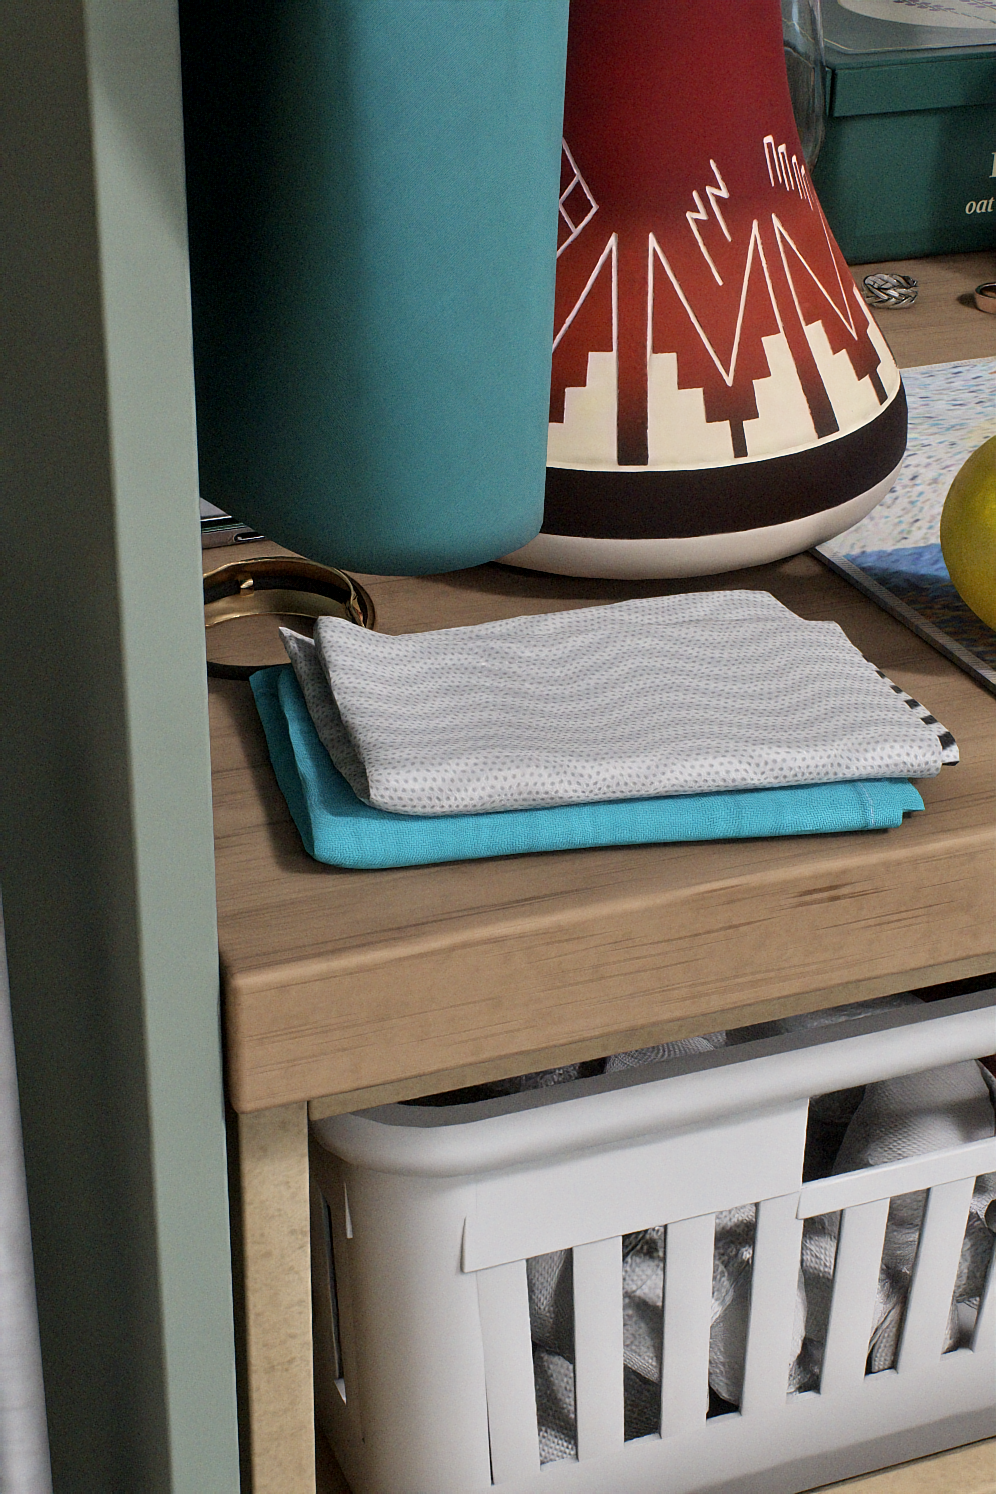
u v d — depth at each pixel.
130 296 0.479
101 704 0.540
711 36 0.691
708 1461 0.800
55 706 0.594
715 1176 0.731
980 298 0.976
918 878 0.615
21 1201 0.604
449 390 0.501
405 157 0.461
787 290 0.718
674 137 0.697
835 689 0.646
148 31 0.458
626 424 0.703
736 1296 0.779
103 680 0.534
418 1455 0.758
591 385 0.705
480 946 0.574
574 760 0.600
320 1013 0.565
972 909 0.626
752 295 0.711
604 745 0.609
